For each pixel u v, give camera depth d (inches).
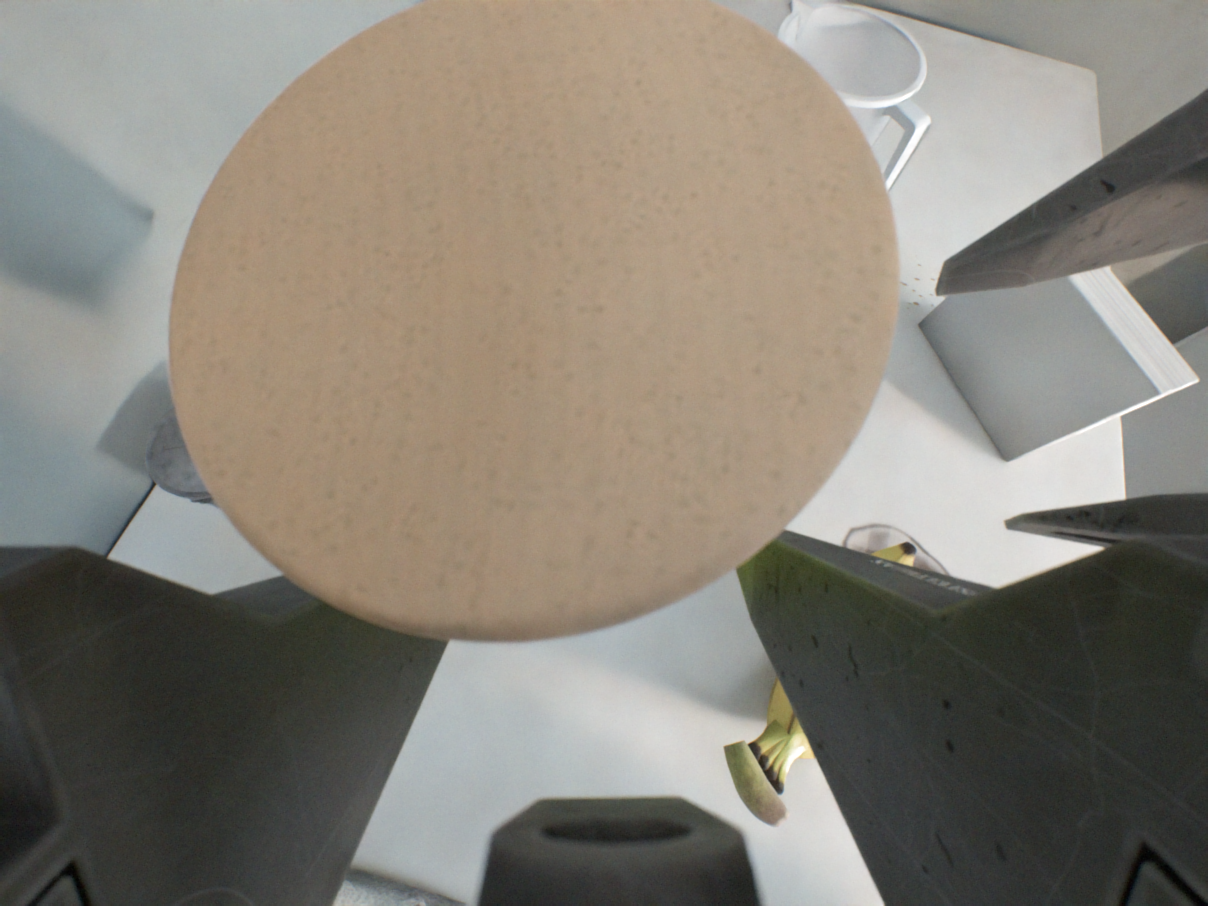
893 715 2.37
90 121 10.85
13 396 11.09
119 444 13.78
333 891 2.49
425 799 12.72
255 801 1.99
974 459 17.08
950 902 2.07
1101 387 13.66
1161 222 3.41
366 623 2.70
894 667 2.35
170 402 14.88
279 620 2.10
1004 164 22.38
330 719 2.43
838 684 2.79
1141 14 24.95
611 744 13.42
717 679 14.15
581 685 13.88
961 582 2.49
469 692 13.65
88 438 12.94
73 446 12.65
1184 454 26.95
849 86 19.04
